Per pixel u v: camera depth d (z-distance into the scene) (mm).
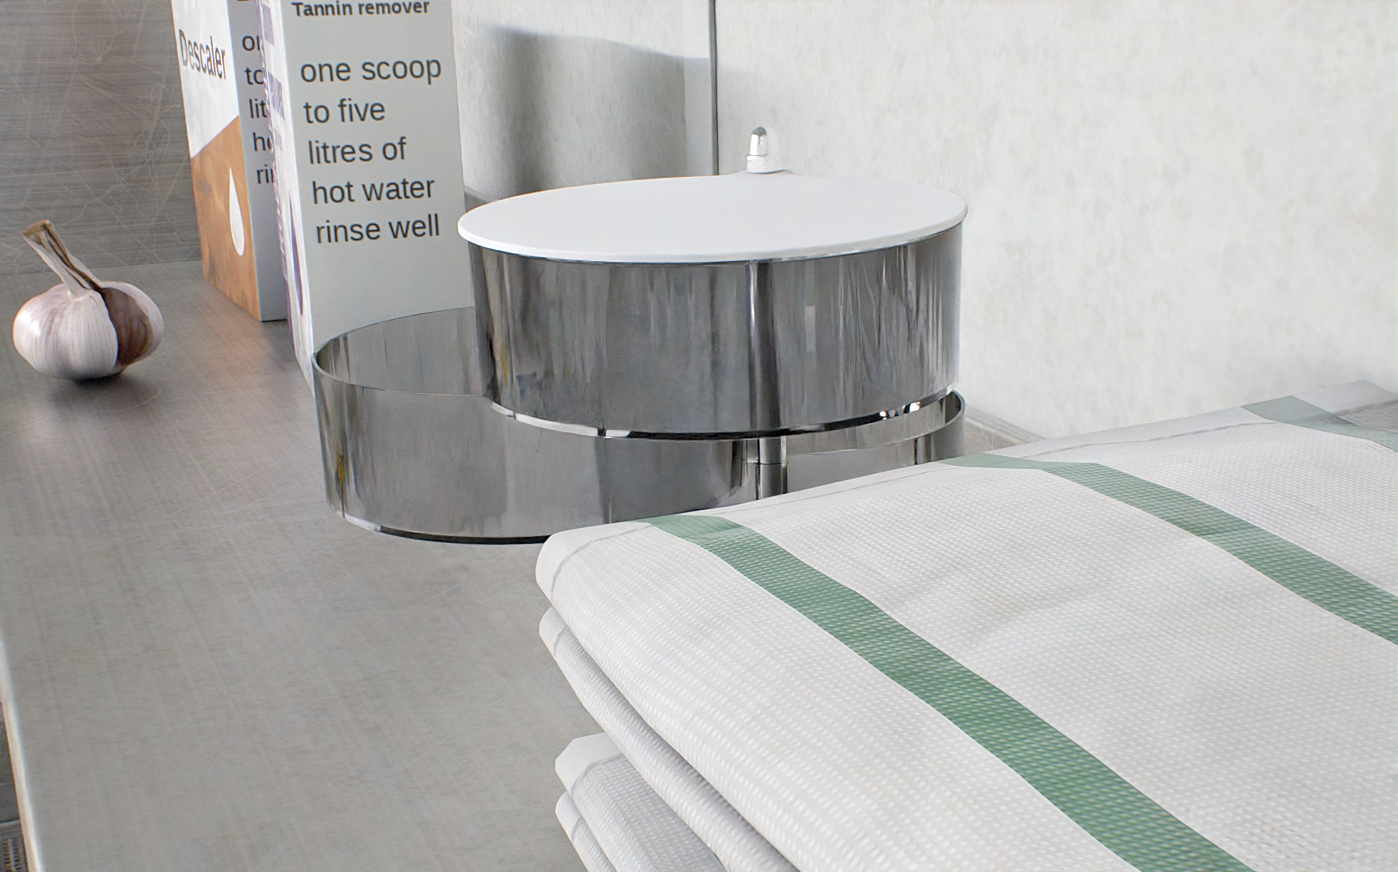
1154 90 503
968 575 234
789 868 194
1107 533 248
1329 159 446
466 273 765
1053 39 543
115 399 786
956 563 238
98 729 466
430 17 735
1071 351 554
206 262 1029
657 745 224
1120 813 178
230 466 686
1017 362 582
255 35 897
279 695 483
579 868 391
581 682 247
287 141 757
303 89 728
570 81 938
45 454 708
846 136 669
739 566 243
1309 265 456
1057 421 566
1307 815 176
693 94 785
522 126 1022
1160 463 279
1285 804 179
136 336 820
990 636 217
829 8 669
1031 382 576
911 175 629
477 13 1071
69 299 804
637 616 238
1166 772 185
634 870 250
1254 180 471
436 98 743
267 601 549
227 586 563
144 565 583
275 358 853
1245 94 470
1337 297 449
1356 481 270
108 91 1323
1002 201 578
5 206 1316
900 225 345
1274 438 300
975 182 592
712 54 765
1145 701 200
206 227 1014
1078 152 538
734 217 361
